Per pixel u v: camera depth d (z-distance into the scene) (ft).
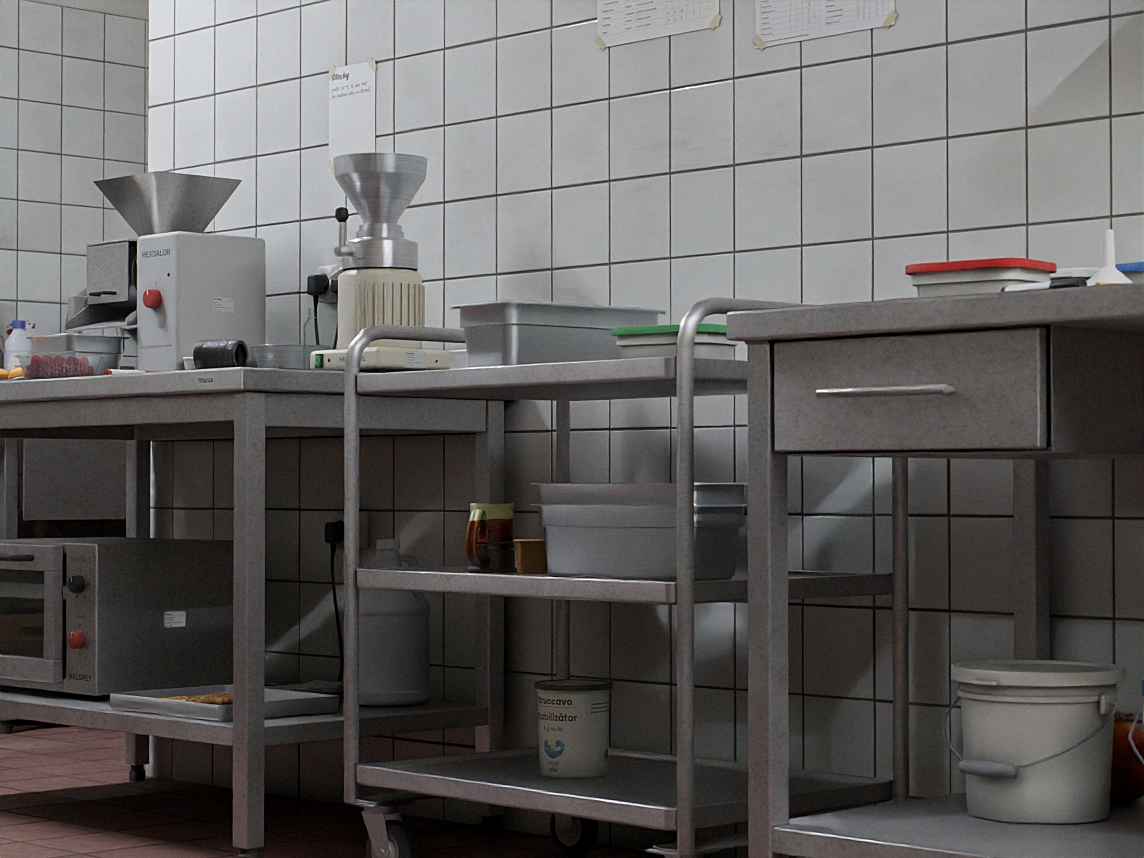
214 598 15.349
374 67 15.651
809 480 12.963
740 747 13.281
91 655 14.742
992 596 12.093
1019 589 11.715
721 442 13.424
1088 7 11.750
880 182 12.653
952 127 12.324
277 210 16.373
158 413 13.831
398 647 14.371
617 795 11.818
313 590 16.015
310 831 14.616
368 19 15.713
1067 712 10.269
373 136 15.646
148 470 17.217
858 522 12.716
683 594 10.980
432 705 14.492
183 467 17.103
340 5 15.924
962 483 12.239
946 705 12.291
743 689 13.280
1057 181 11.861
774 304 11.423
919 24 12.488
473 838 14.319
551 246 14.443
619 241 14.026
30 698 14.990
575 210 14.294
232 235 16.735
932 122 12.416
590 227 14.200
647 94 13.886
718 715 13.403
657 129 13.823
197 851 13.813
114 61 23.917
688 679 10.969
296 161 16.233
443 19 15.181
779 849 10.194
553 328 12.511
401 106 15.458
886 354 9.817
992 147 12.144
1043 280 10.630
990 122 12.155
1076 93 11.791
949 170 12.333
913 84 12.509
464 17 15.036
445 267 15.122
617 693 13.971
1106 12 11.676
